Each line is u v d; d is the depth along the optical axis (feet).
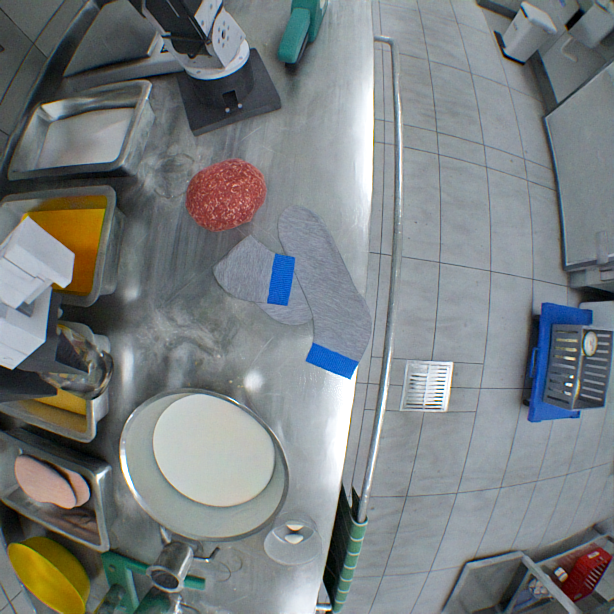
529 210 4.232
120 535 1.181
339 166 1.244
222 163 1.093
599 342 3.474
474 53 4.360
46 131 1.179
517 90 4.330
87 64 1.079
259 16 1.283
